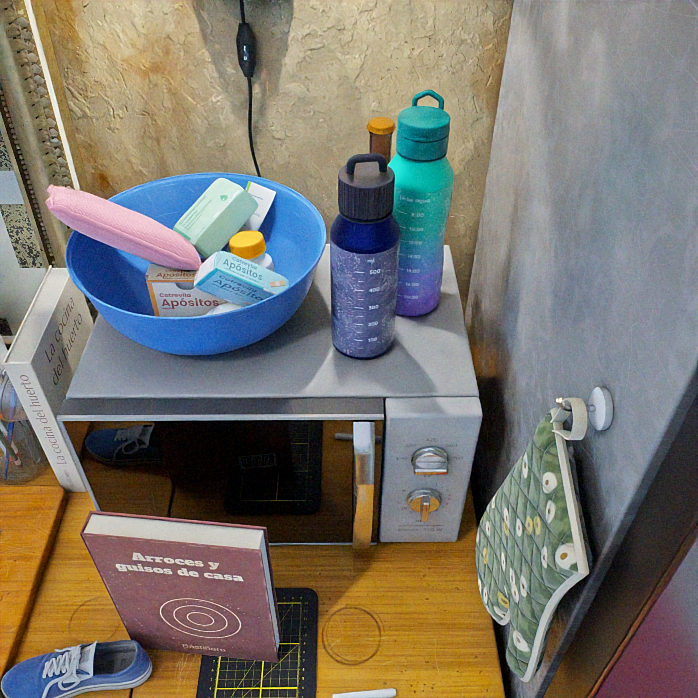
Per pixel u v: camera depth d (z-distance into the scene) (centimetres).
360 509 77.4
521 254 74.8
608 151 50.2
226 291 74.4
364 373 76.5
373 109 91.2
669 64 40.8
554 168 63.0
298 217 84.1
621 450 48.0
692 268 38.1
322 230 78.2
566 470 52.6
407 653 80.3
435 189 71.7
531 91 70.6
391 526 86.5
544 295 66.2
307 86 89.0
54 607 84.0
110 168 96.6
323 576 87.2
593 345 53.3
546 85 65.4
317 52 86.1
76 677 73.8
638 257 45.1
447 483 80.4
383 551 89.9
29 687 74.5
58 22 83.3
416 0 82.1
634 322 45.8
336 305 74.1
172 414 72.1
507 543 64.5
